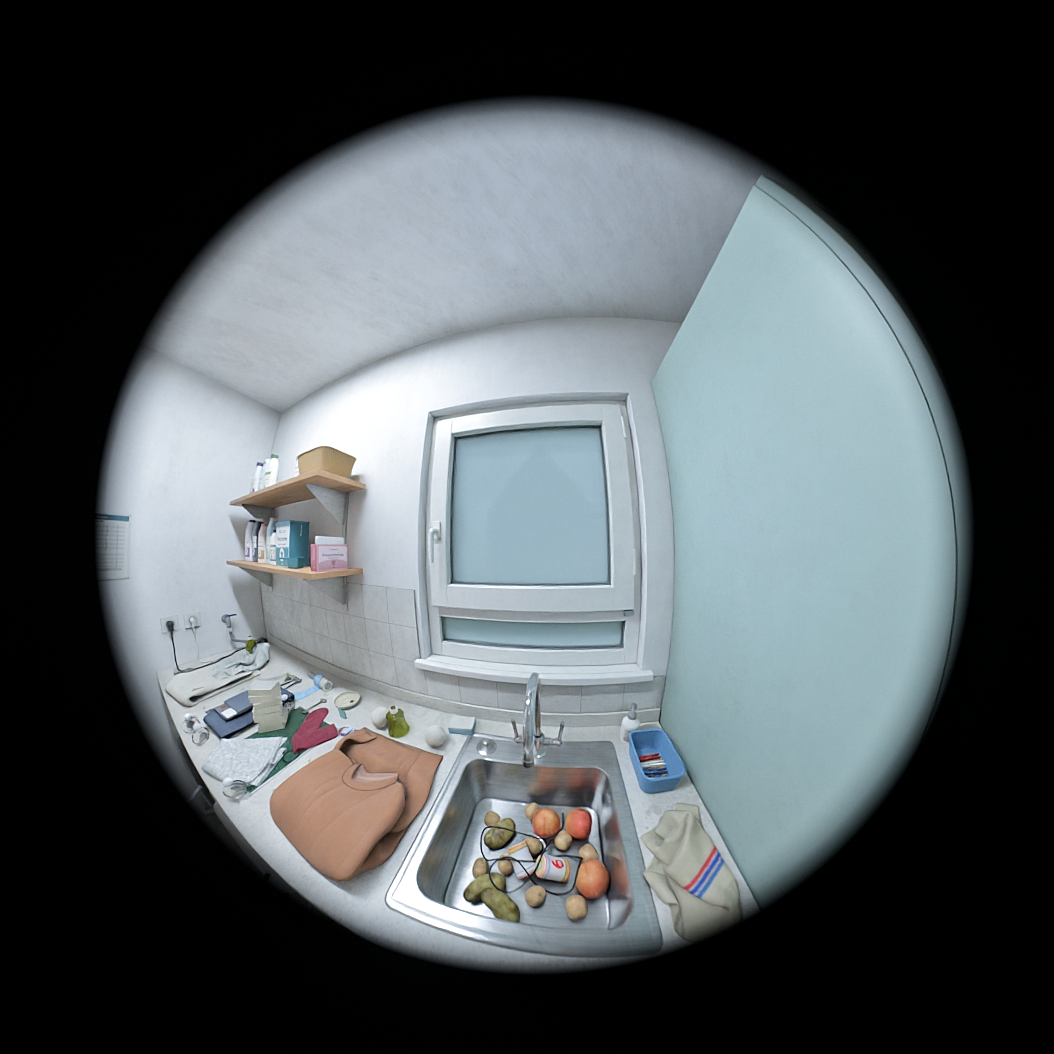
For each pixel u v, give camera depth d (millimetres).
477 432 749
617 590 643
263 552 666
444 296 554
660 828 217
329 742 384
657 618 597
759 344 201
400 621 691
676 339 420
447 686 657
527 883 196
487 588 692
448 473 736
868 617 97
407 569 704
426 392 741
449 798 319
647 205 239
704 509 443
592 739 527
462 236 349
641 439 632
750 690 252
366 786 263
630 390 643
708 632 407
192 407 387
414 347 774
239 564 588
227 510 659
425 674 670
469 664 673
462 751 475
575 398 702
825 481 155
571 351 677
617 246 378
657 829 217
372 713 512
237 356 429
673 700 505
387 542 721
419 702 660
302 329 487
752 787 168
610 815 300
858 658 98
